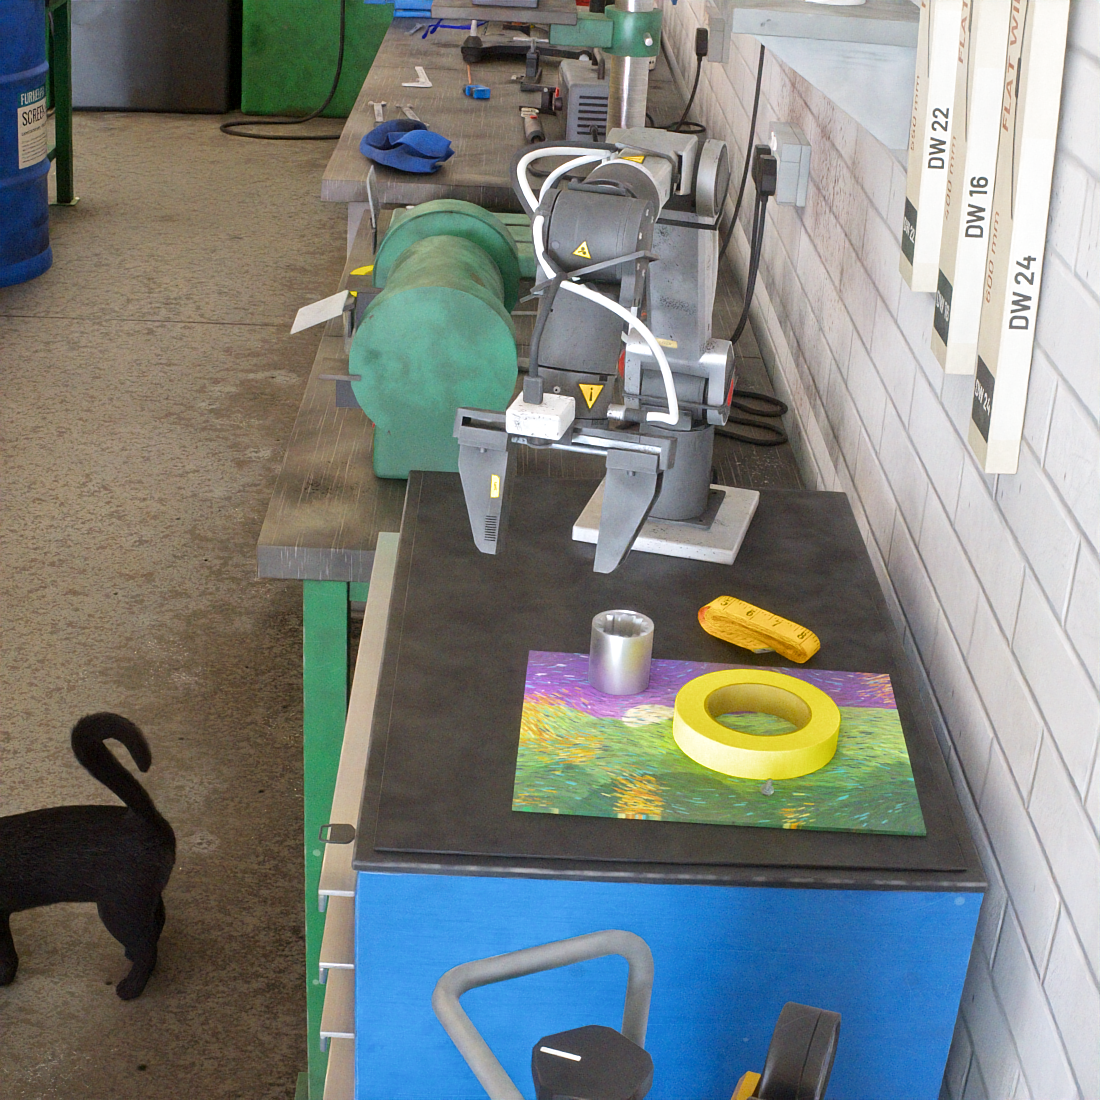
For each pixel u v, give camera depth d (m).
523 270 2.939
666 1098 1.359
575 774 1.370
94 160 6.964
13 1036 2.510
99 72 7.658
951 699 1.615
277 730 3.307
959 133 1.529
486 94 4.016
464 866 1.268
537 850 1.284
